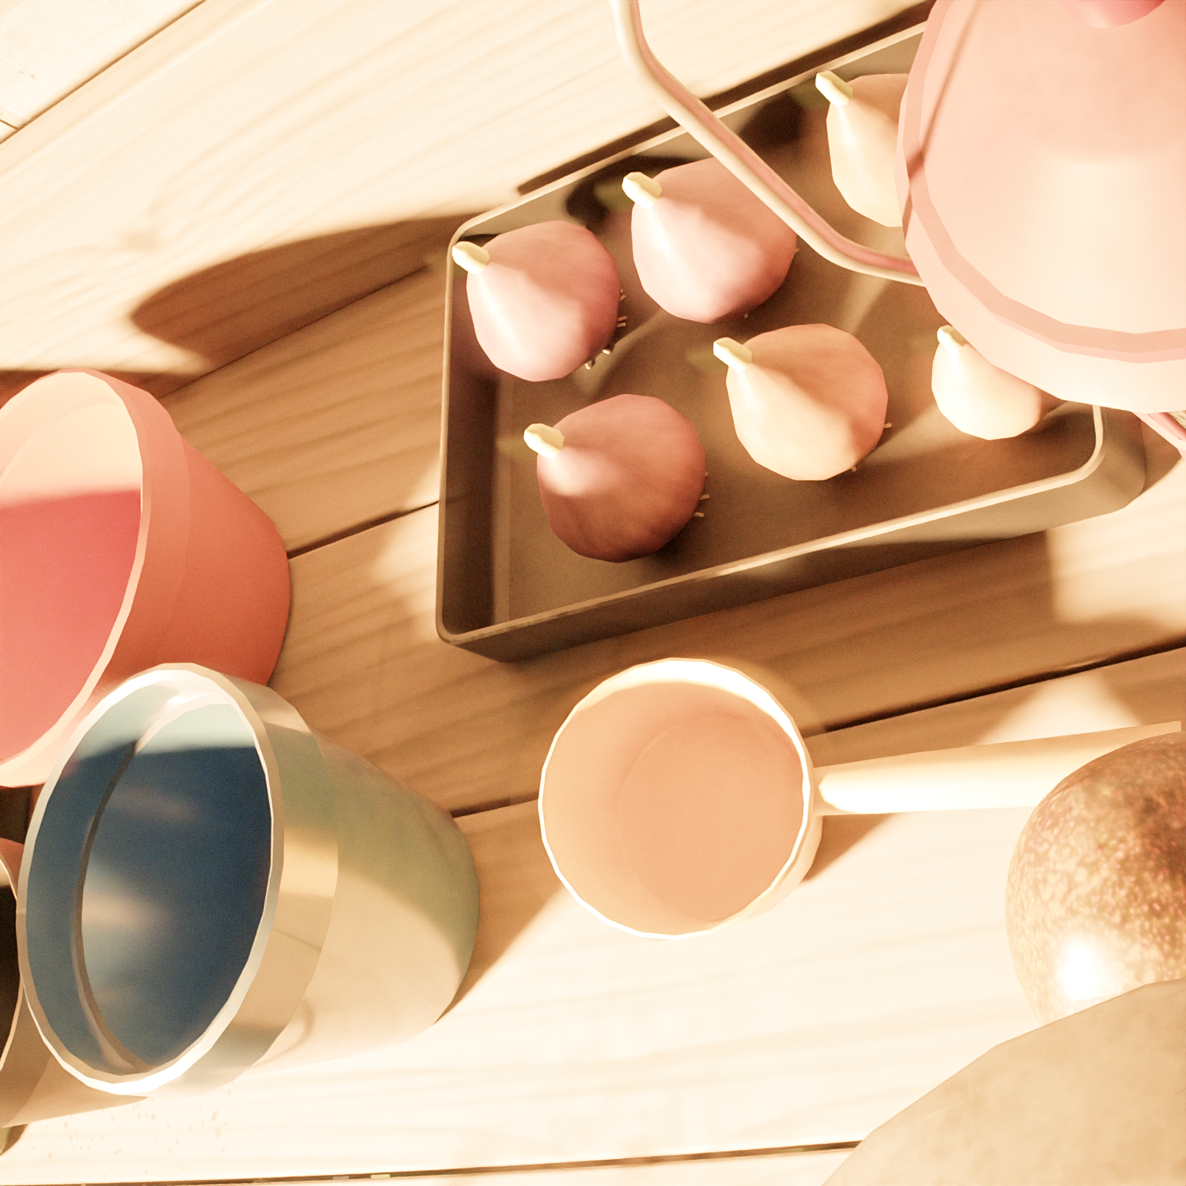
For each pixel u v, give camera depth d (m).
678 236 0.492
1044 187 0.201
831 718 0.477
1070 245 0.201
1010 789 0.408
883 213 0.473
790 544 0.495
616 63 0.527
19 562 0.666
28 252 0.613
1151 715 0.419
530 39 0.514
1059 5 0.195
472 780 0.555
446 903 0.517
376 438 0.628
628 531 0.496
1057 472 0.447
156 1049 0.506
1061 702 0.435
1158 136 0.188
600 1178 0.484
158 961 0.541
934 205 0.223
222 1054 0.455
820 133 0.526
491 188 0.589
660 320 0.550
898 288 0.494
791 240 0.501
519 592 0.558
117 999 0.522
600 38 0.515
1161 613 0.424
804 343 0.457
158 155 0.562
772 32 0.514
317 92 0.535
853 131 0.456
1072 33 0.193
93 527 0.674
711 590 0.487
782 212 0.219
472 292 0.537
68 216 0.593
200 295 0.647
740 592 0.489
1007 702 0.445
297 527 0.644
